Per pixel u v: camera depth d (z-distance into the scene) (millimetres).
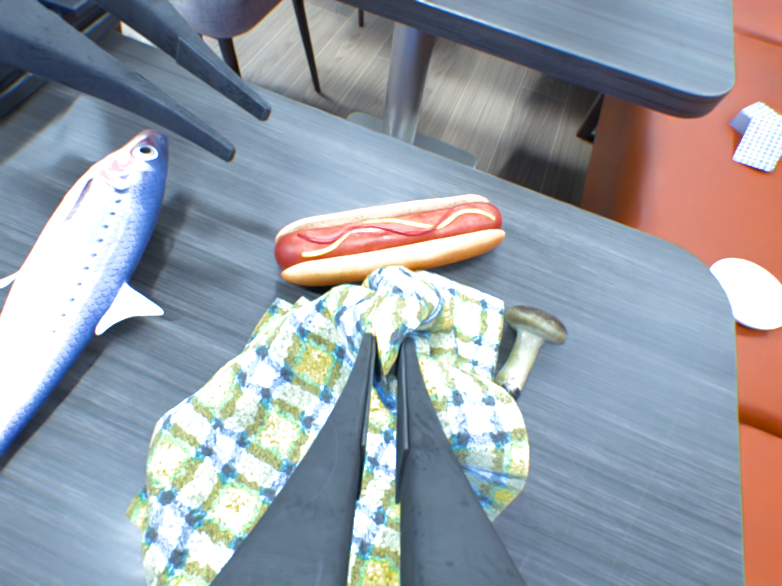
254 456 190
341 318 167
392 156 328
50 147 293
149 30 227
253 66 1501
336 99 1471
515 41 440
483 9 447
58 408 215
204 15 897
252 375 192
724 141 874
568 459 233
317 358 194
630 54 438
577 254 303
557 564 208
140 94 204
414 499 83
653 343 275
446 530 76
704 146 860
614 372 262
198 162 302
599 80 441
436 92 1554
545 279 289
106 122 310
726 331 286
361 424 102
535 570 206
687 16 491
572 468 231
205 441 187
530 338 243
